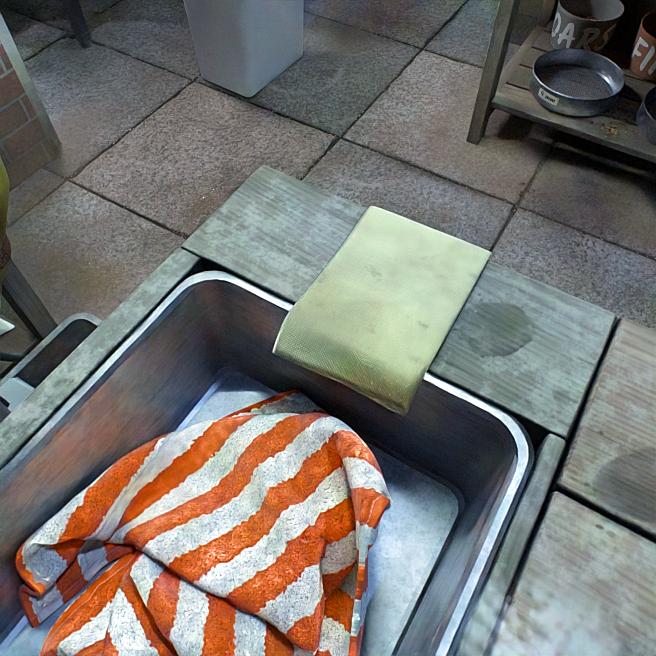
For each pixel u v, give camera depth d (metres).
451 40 2.200
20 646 0.409
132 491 0.435
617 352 0.413
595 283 1.534
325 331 0.415
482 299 0.439
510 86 1.779
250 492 0.434
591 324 0.426
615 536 0.341
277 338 0.426
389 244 0.466
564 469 0.365
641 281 1.538
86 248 1.600
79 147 1.843
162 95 2.000
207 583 0.396
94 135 1.877
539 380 0.400
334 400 0.481
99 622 0.412
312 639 0.368
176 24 2.260
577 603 0.321
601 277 1.545
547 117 1.692
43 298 1.502
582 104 1.647
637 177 1.769
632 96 1.752
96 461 0.426
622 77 1.703
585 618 0.316
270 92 2.010
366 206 1.695
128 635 0.388
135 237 1.623
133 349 0.414
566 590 0.324
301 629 0.369
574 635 0.312
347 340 0.410
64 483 0.404
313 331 0.416
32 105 1.698
